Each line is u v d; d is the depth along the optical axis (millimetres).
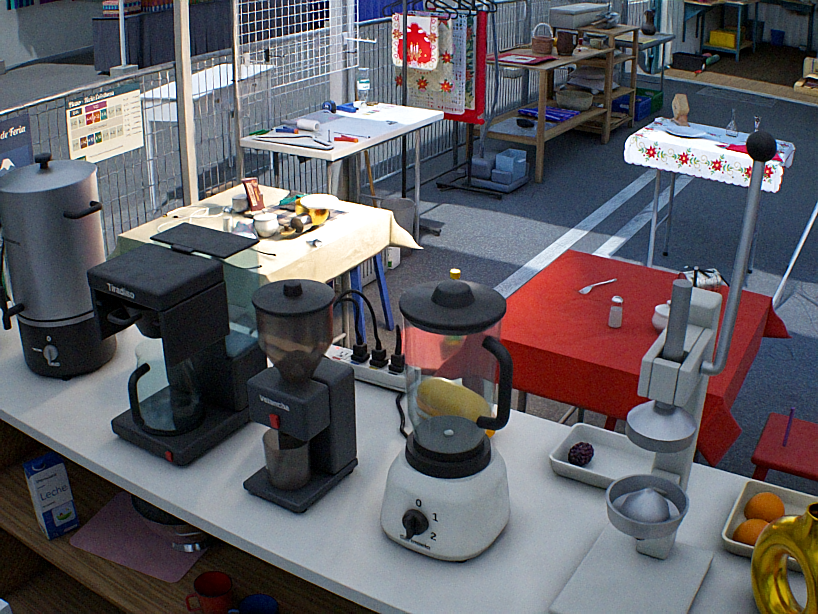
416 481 1275
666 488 1144
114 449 1546
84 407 1673
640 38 7815
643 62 11217
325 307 1312
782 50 13782
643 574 1221
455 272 2851
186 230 1583
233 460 1529
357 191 4990
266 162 6504
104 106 3544
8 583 2235
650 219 5432
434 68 4835
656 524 1058
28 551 2289
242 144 4162
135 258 1481
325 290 1355
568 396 2313
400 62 4934
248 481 1435
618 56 7298
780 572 1141
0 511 2001
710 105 8830
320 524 1375
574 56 6274
